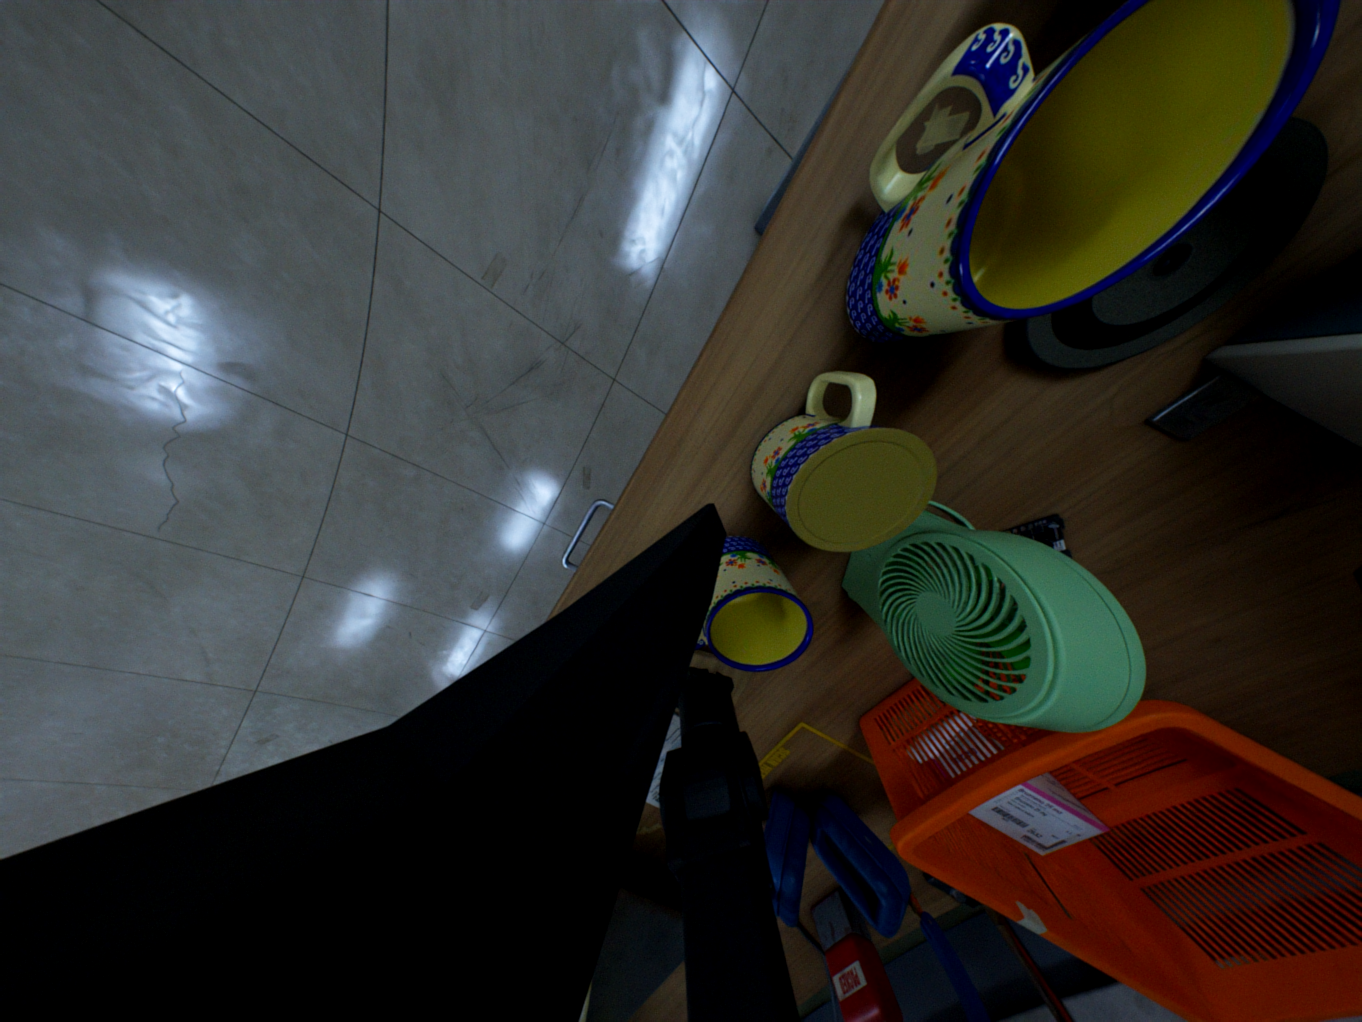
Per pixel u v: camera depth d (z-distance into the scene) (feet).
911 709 1.284
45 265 3.252
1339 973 1.224
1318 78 0.728
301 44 2.741
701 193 2.927
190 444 3.755
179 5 2.727
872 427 0.637
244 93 2.835
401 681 5.126
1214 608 1.138
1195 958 1.341
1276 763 0.892
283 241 3.110
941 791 1.075
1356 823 1.246
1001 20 0.673
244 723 5.279
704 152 2.849
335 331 3.331
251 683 5.007
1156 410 0.916
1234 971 1.303
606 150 2.842
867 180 0.726
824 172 0.719
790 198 0.730
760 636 0.972
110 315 3.358
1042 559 0.658
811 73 2.742
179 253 3.176
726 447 0.922
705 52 2.694
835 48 2.712
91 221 3.135
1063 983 1.622
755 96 2.764
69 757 5.327
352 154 2.903
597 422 3.609
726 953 0.706
